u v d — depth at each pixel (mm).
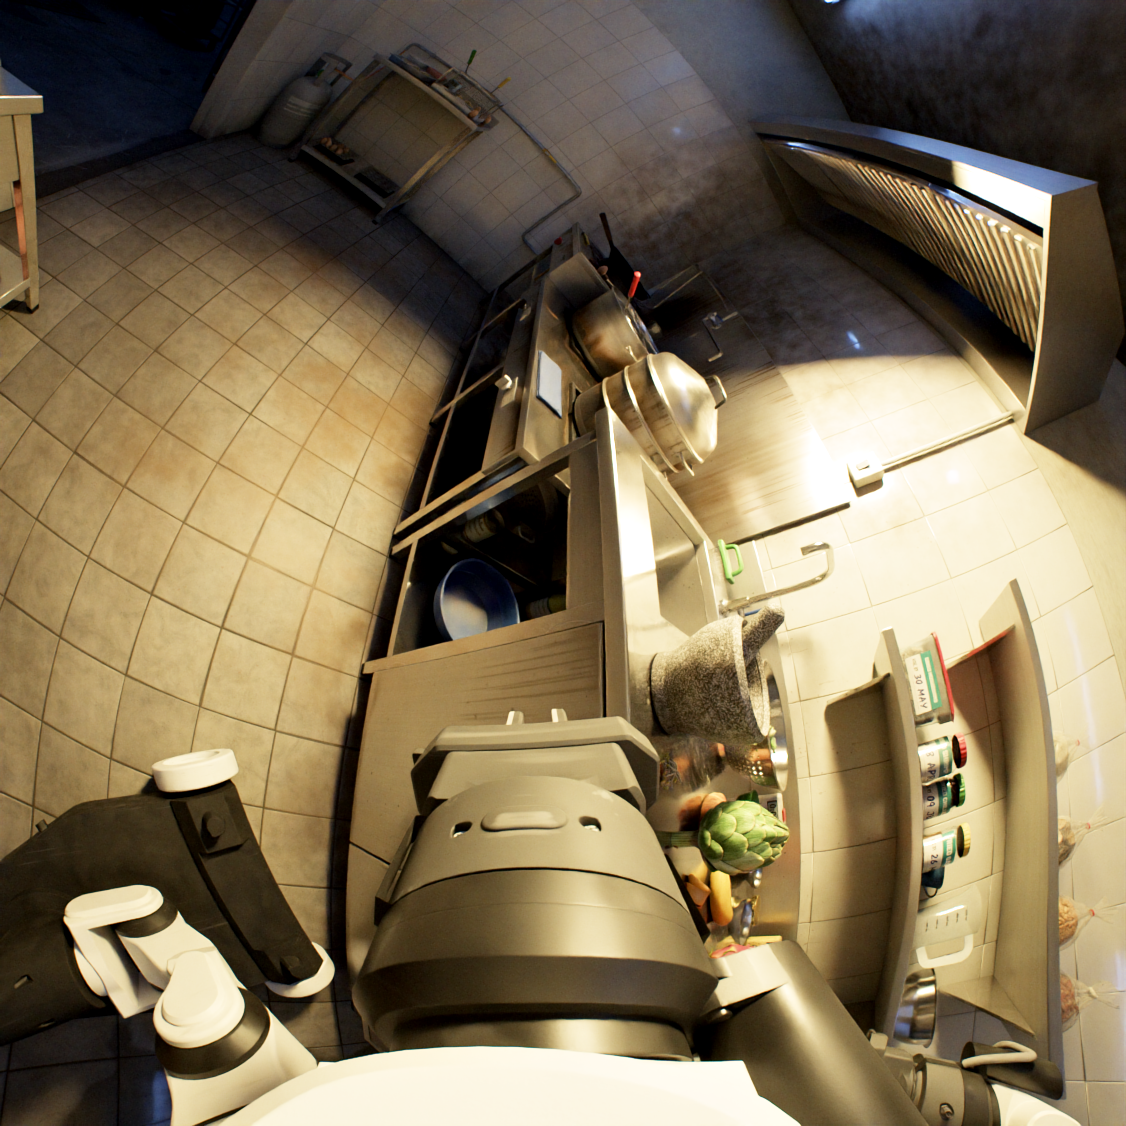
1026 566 529
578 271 1491
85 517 476
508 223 1924
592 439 784
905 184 494
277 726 774
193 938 206
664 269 2144
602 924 54
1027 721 337
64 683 352
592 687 505
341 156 1233
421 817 111
